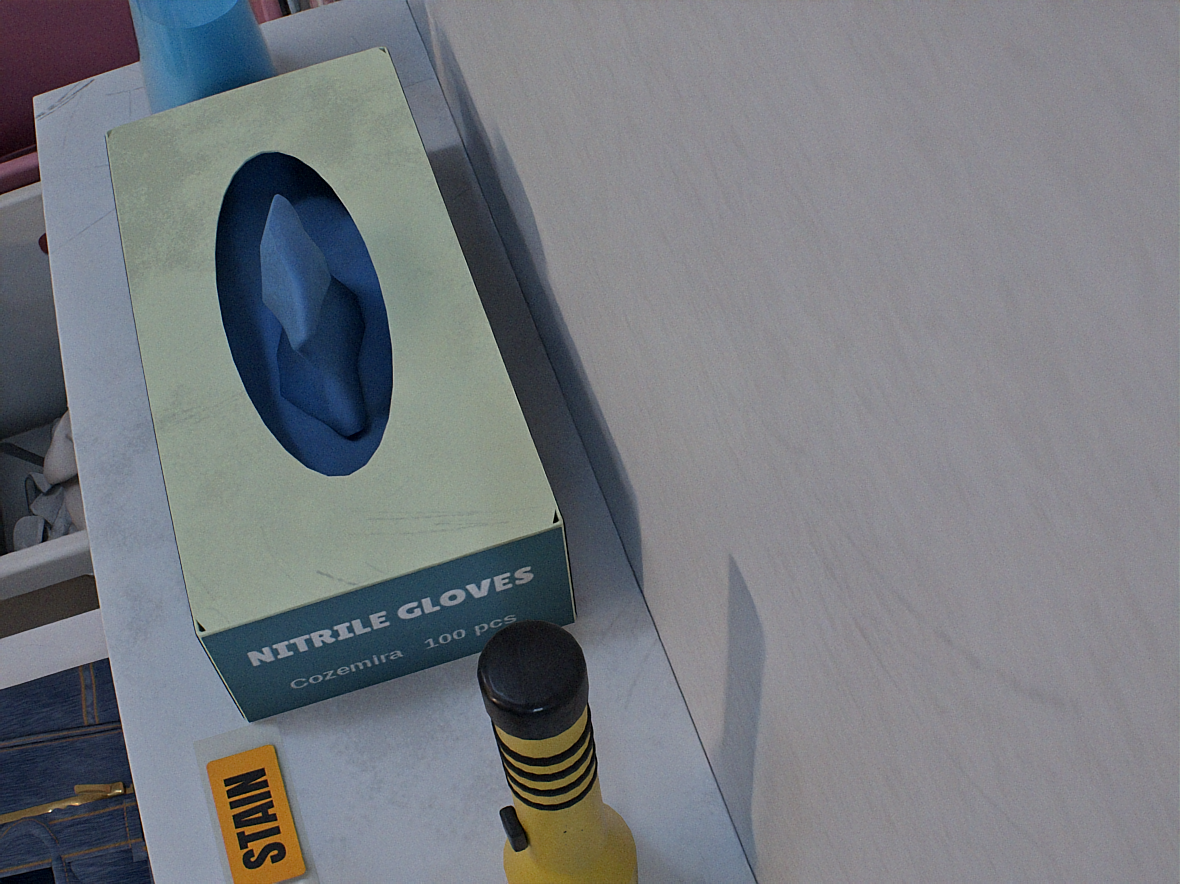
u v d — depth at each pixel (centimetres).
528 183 53.0
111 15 167.6
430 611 51.2
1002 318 18.5
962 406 20.7
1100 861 20.0
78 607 121.8
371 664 52.8
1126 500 16.5
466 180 66.8
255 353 57.8
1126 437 16.1
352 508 50.3
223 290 59.7
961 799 25.6
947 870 27.5
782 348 28.6
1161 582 16.2
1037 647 20.4
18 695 102.8
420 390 52.7
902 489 24.2
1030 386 18.3
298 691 52.7
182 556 49.7
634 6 31.3
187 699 54.1
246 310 59.0
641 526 51.2
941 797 26.7
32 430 153.6
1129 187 14.4
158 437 52.3
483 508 50.0
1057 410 17.7
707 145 29.3
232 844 50.8
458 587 50.5
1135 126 13.9
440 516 49.9
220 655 49.3
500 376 52.8
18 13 163.0
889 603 26.6
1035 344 17.8
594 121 38.9
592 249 44.8
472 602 51.6
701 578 43.4
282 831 51.0
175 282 56.1
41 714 101.7
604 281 44.5
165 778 52.5
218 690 54.2
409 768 52.3
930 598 24.3
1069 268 16.3
